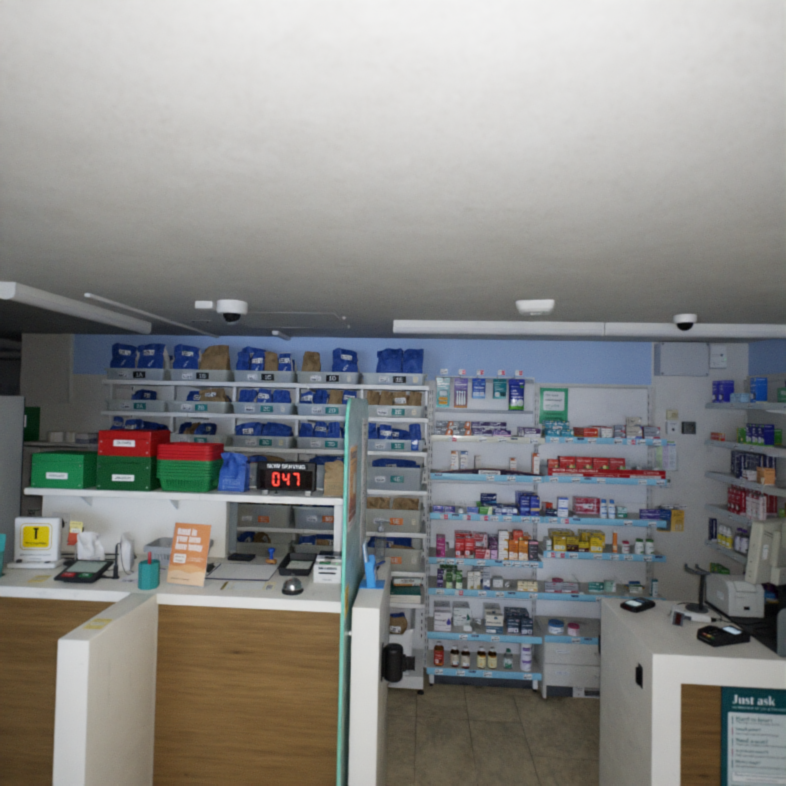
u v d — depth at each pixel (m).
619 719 2.358
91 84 0.841
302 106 0.891
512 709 3.413
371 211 1.372
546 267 1.884
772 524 2.257
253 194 1.276
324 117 0.924
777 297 2.295
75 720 1.713
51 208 1.401
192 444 2.755
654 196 1.235
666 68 0.771
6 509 2.676
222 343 4.126
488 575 3.666
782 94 0.828
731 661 2.014
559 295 2.351
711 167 1.081
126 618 1.934
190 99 0.877
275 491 2.661
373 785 2.022
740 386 3.864
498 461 3.937
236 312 2.640
